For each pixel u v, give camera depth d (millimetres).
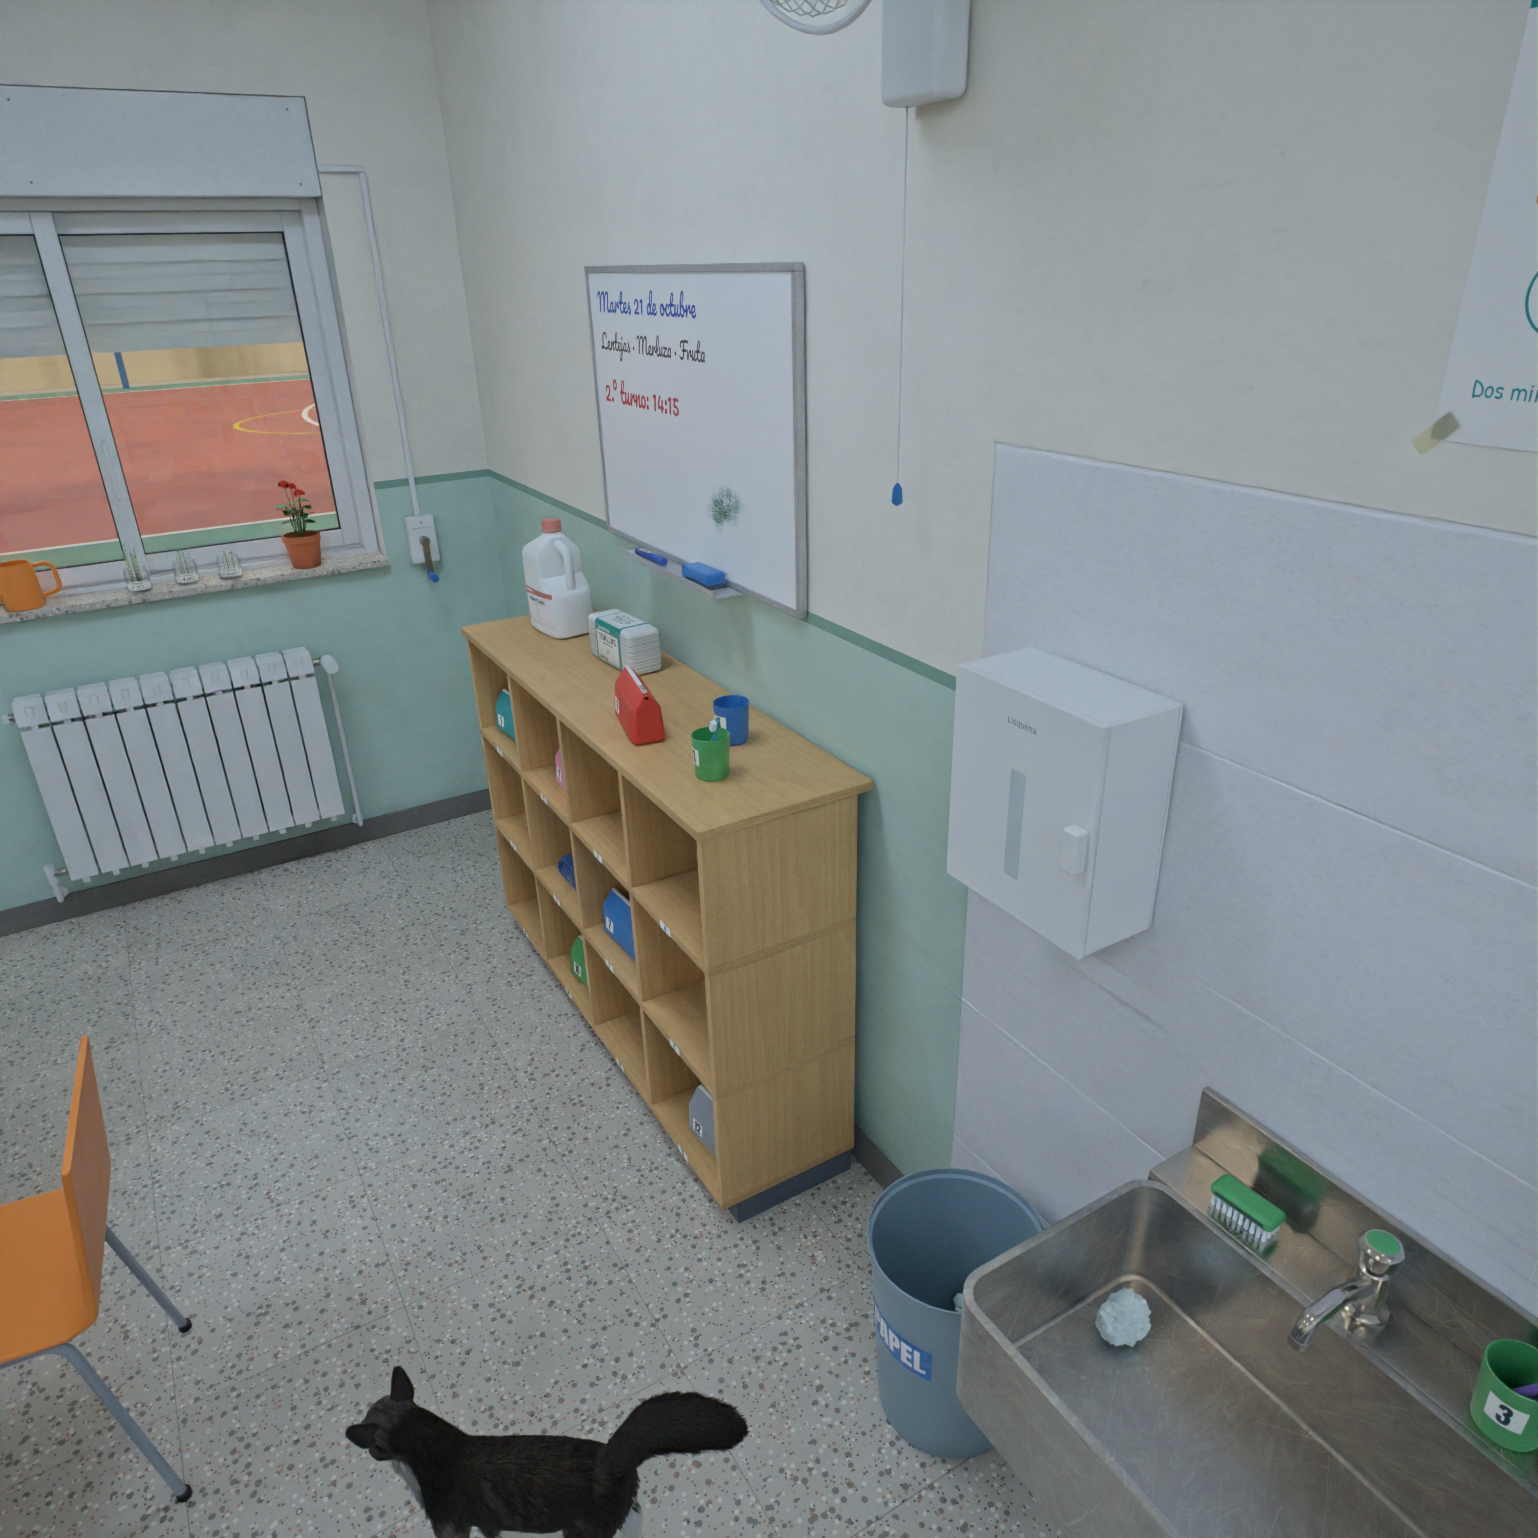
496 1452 1596
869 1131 2367
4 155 2719
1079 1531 1187
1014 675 1449
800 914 2033
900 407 1687
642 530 2600
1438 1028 1162
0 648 3081
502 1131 2535
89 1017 2963
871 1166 2373
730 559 2252
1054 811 1395
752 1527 1731
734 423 2104
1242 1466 1272
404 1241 2256
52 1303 1655
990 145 1404
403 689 3717
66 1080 2734
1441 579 1048
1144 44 1182
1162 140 1191
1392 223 1009
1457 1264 1200
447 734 3856
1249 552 1221
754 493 2102
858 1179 2376
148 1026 2921
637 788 2147
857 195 1654
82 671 3206
